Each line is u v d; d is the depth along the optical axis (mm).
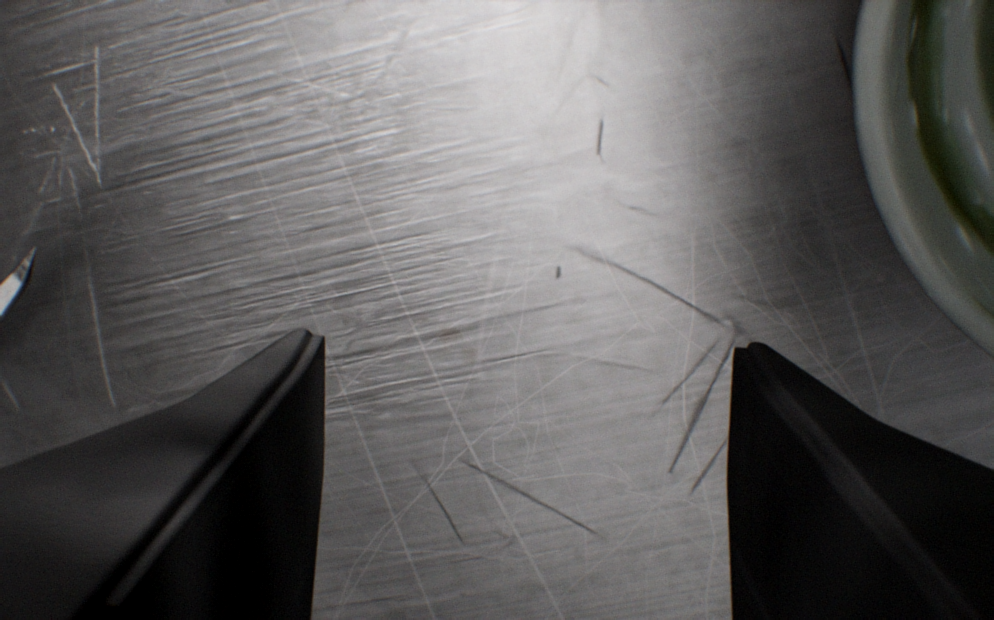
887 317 286
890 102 251
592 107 281
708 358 293
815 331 288
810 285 286
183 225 299
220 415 130
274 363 146
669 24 274
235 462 121
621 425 300
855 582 113
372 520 314
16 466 115
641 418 299
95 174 298
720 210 284
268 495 133
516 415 302
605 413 299
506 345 298
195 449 121
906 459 123
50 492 110
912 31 251
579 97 281
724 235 285
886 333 287
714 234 285
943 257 257
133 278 304
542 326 295
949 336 285
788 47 272
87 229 302
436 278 295
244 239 298
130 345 309
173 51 288
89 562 98
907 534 107
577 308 293
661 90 278
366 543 315
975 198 263
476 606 317
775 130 278
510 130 284
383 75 284
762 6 271
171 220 299
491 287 294
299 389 144
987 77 259
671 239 287
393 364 302
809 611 125
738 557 152
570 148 284
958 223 261
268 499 133
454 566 314
